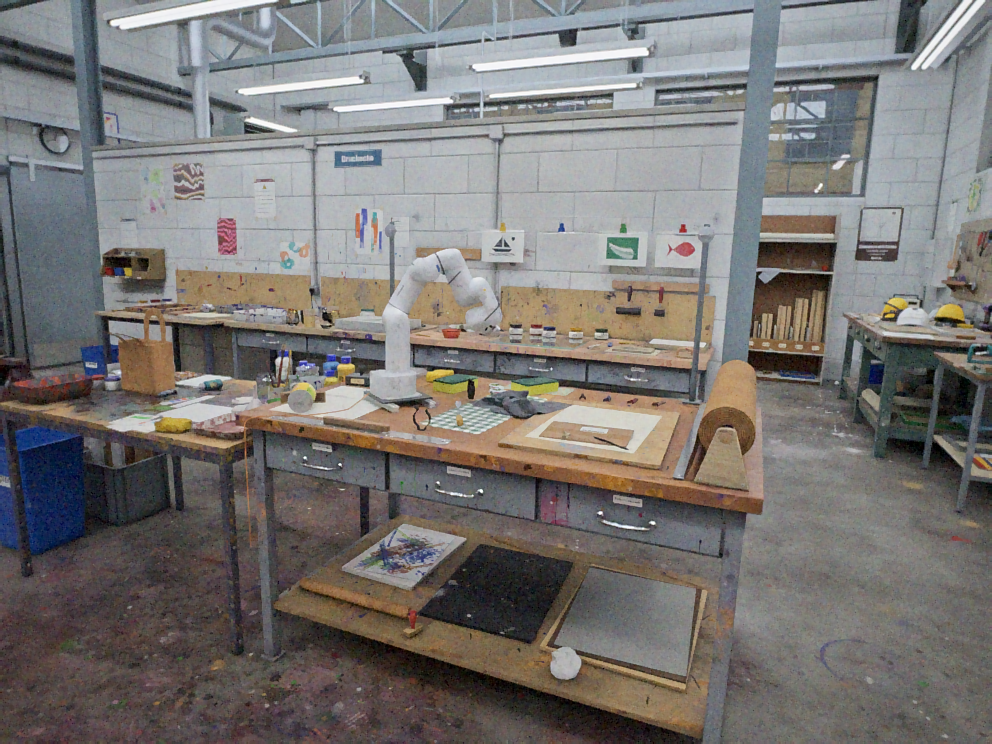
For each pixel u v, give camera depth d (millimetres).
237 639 2066
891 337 4213
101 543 2829
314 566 2686
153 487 3149
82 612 2290
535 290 4084
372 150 4394
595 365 3385
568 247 3955
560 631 1887
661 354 3341
